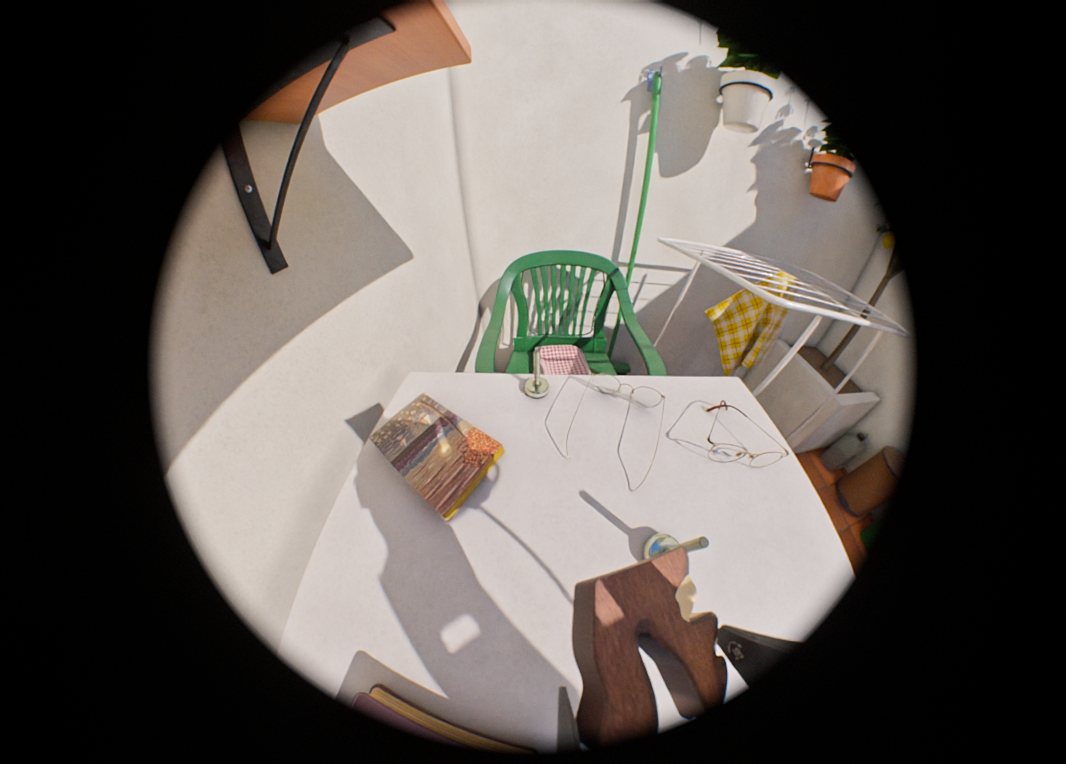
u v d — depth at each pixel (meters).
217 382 0.117
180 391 0.083
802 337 0.328
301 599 0.126
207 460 0.100
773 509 0.191
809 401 0.752
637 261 0.834
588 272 0.882
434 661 0.113
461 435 0.278
